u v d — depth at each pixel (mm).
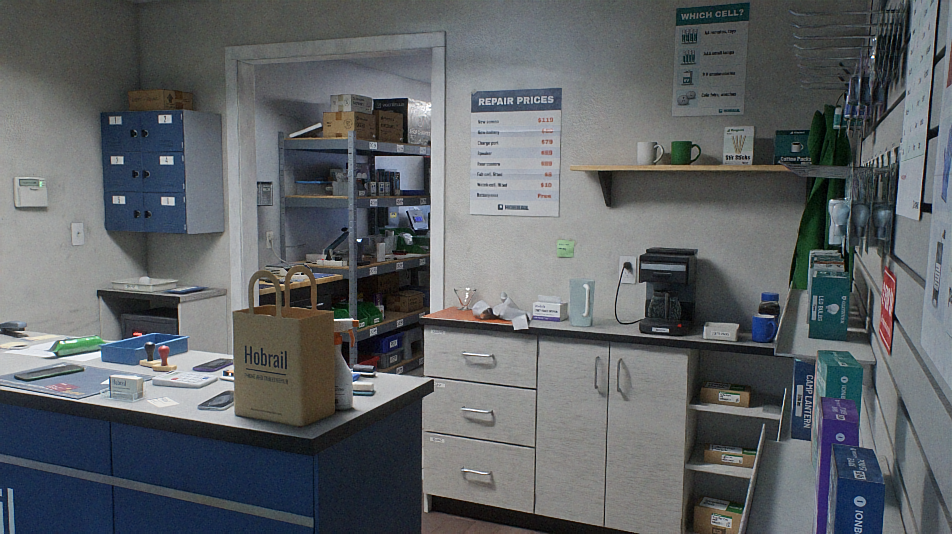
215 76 4177
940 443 669
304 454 1730
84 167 4089
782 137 2960
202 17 4172
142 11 4329
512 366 3305
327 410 1883
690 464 3083
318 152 5977
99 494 2056
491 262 3651
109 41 4190
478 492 3429
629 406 3121
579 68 3396
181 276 4410
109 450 2026
